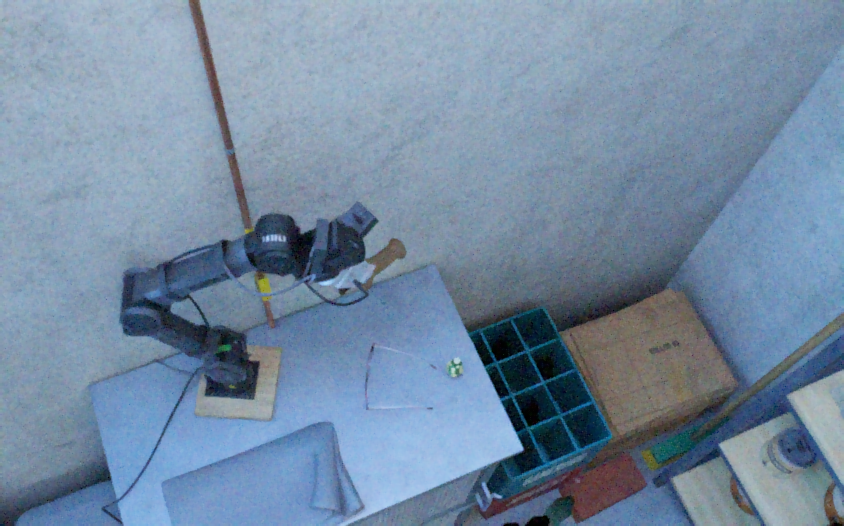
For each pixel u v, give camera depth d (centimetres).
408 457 161.6
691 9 138.1
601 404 235.1
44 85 95.9
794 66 172.6
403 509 174.8
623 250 227.1
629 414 233.1
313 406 165.1
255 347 168.5
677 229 230.6
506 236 186.7
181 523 152.4
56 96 98.1
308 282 120.2
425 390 168.3
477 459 162.3
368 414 165.1
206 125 113.3
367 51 113.9
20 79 93.8
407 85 124.1
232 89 109.4
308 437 158.8
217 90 105.2
